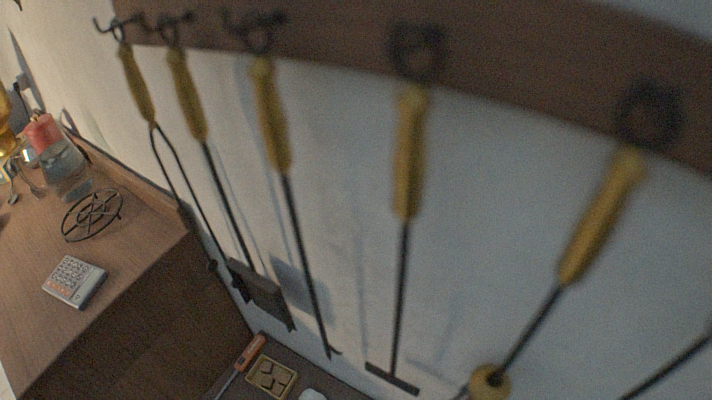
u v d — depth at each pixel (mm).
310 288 411
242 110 353
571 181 206
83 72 566
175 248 622
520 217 247
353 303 485
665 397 258
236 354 936
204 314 771
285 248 495
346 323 545
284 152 274
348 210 358
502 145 221
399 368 551
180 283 677
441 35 177
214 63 330
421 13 176
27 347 442
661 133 139
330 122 296
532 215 239
